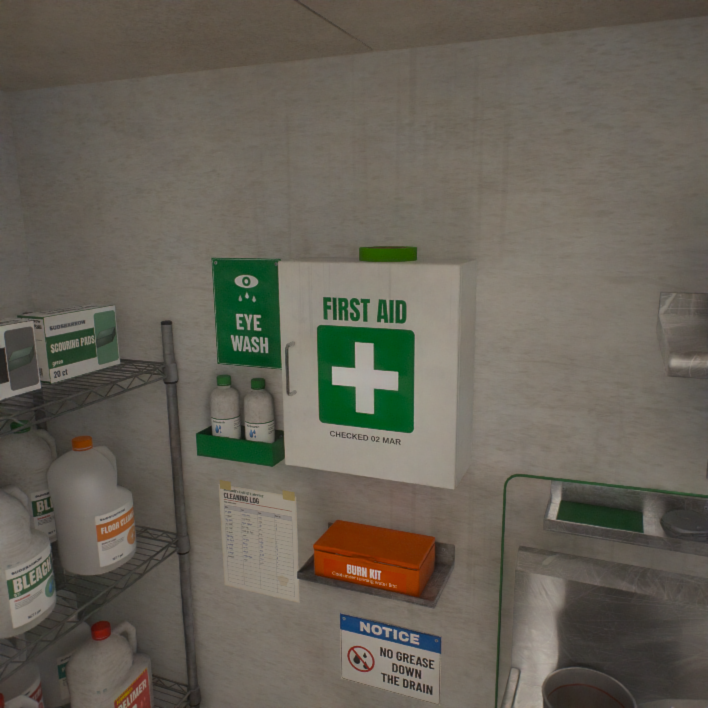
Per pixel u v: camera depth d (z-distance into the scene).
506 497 1.333
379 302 1.196
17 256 1.665
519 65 1.159
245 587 1.642
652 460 1.211
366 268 1.193
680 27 1.058
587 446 1.251
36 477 1.524
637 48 1.086
